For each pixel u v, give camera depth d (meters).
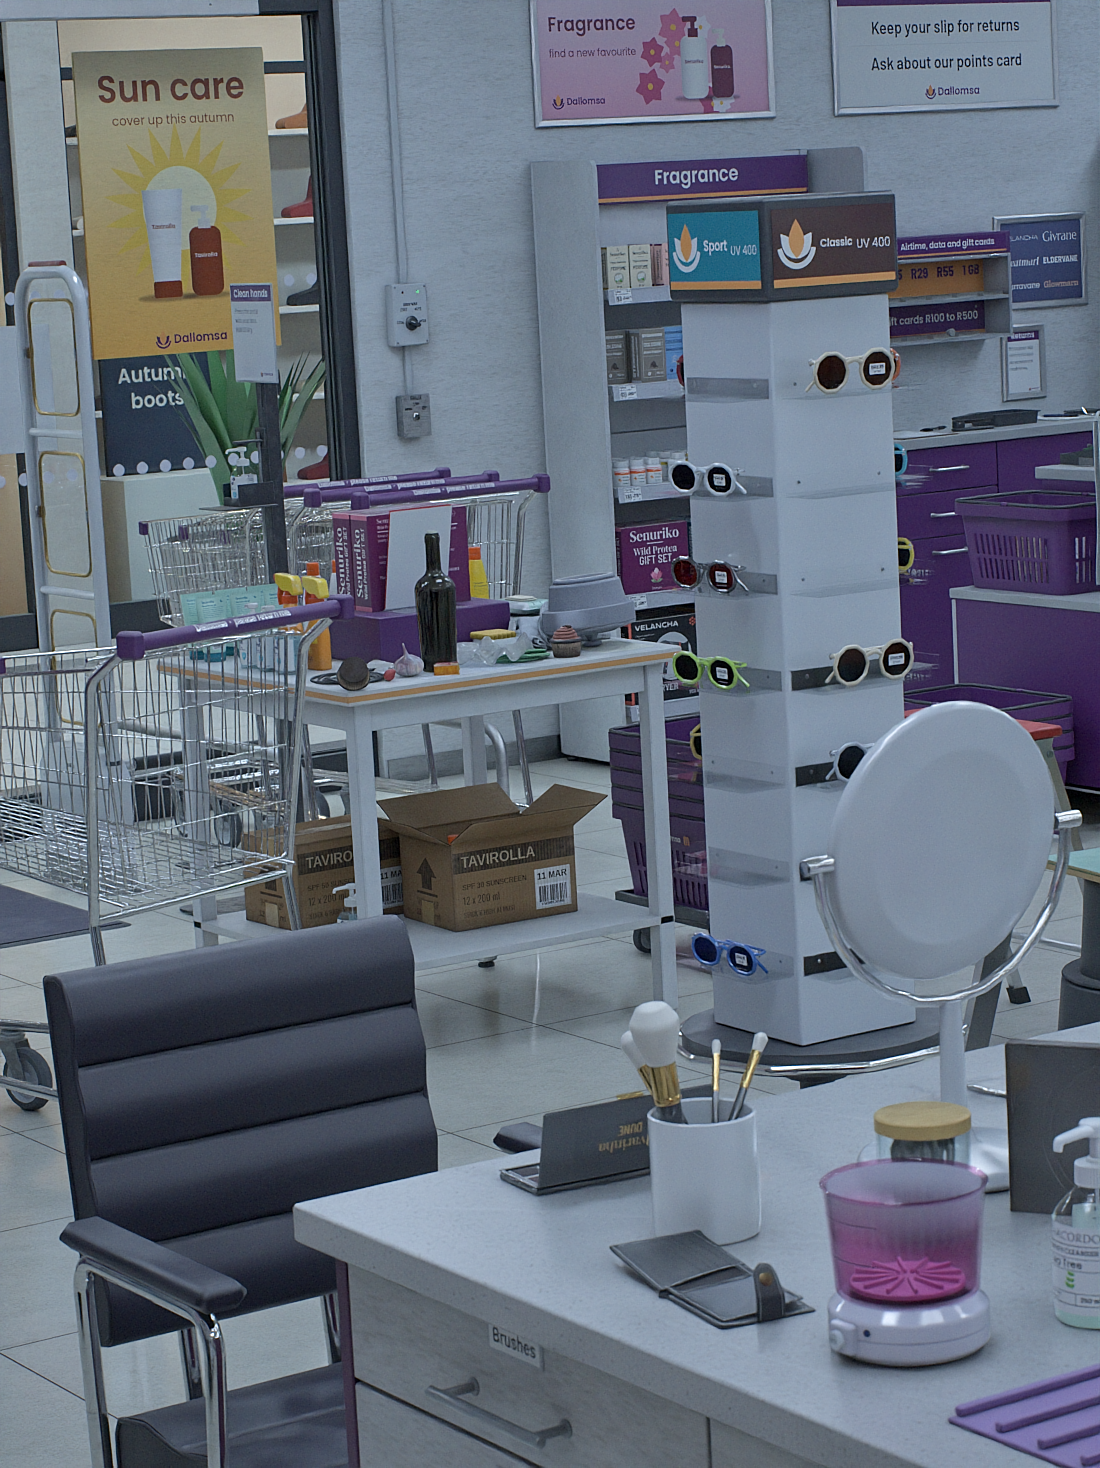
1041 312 11.926
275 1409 3.779
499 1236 2.805
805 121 11.314
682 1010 7.586
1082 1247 2.497
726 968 4.362
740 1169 2.748
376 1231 2.837
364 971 3.995
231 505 8.751
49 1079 6.989
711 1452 2.533
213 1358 3.486
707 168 10.959
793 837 4.286
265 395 8.752
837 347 4.250
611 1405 2.628
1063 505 9.361
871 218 4.246
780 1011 4.348
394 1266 2.798
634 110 10.946
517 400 10.819
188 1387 3.936
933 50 11.562
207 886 7.686
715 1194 2.741
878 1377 2.431
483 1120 6.774
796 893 4.296
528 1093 6.959
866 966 4.351
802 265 4.197
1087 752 9.350
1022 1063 2.774
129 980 3.847
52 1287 5.865
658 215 10.919
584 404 10.629
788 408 4.219
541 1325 2.626
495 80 10.669
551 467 10.819
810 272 4.204
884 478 4.308
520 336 10.803
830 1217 2.459
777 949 4.337
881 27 11.437
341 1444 3.661
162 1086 3.856
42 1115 6.988
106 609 9.116
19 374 9.316
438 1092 7.003
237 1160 3.902
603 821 9.890
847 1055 4.284
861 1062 4.269
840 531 4.279
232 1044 3.914
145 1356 5.486
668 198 10.890
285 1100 3.939
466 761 8.047
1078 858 6.734
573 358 10.647
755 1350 2.500
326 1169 3.959
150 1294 3.577
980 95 11.687
